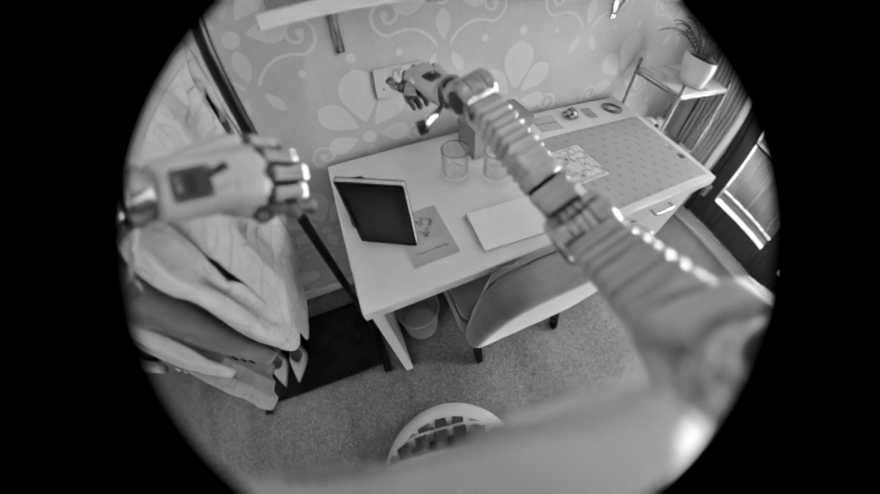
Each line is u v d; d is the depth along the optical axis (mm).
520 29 826
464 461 78
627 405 95
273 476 107
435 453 97
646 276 231
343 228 765
